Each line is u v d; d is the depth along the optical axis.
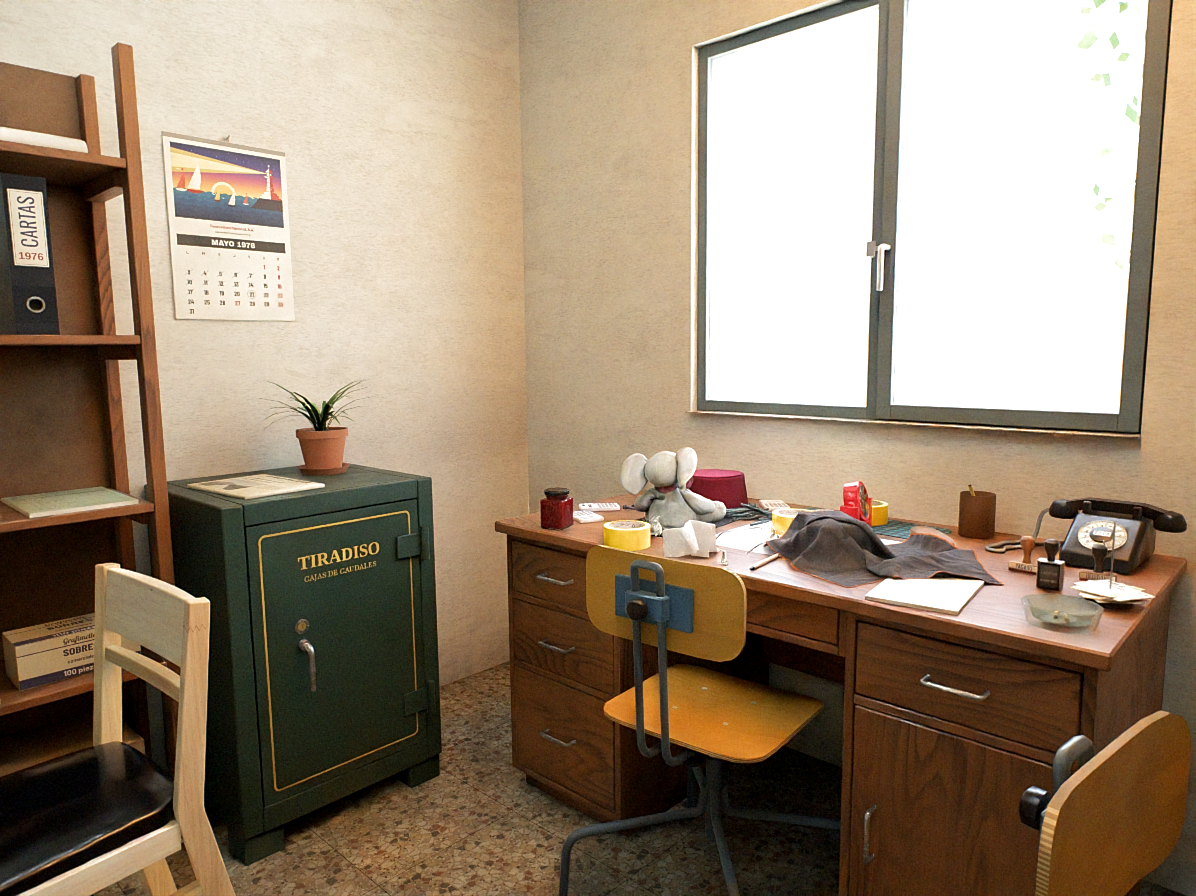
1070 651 1.195
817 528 1.646
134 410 2.083
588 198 2.750
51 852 1.200
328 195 2.424
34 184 1.634
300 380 2.405
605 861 1.884
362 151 2.494
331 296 2.457
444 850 1.933
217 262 2.199
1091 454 1.789
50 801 1.300
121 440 2.017
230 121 2.201
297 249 2.367
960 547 1.785
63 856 1.202
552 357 2.949
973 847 1.349
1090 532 1.630
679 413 2.571
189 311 2.156
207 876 1.368
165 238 2.105
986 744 1.324
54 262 1.917
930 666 1.369
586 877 1.828
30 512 1.689
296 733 1.933
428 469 2.767
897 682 1.413
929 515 2.051
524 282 3.014
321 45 2.372
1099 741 1.244
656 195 2.549
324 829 2.023
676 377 2.565
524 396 3.061
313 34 2.352
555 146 2.833
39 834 1.224
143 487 2.113
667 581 1.449
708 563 1.675
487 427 2.942
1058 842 0.661
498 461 2.993
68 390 1.958
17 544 1.907
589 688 1.961
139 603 1.454
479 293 2.867
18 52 1.849
